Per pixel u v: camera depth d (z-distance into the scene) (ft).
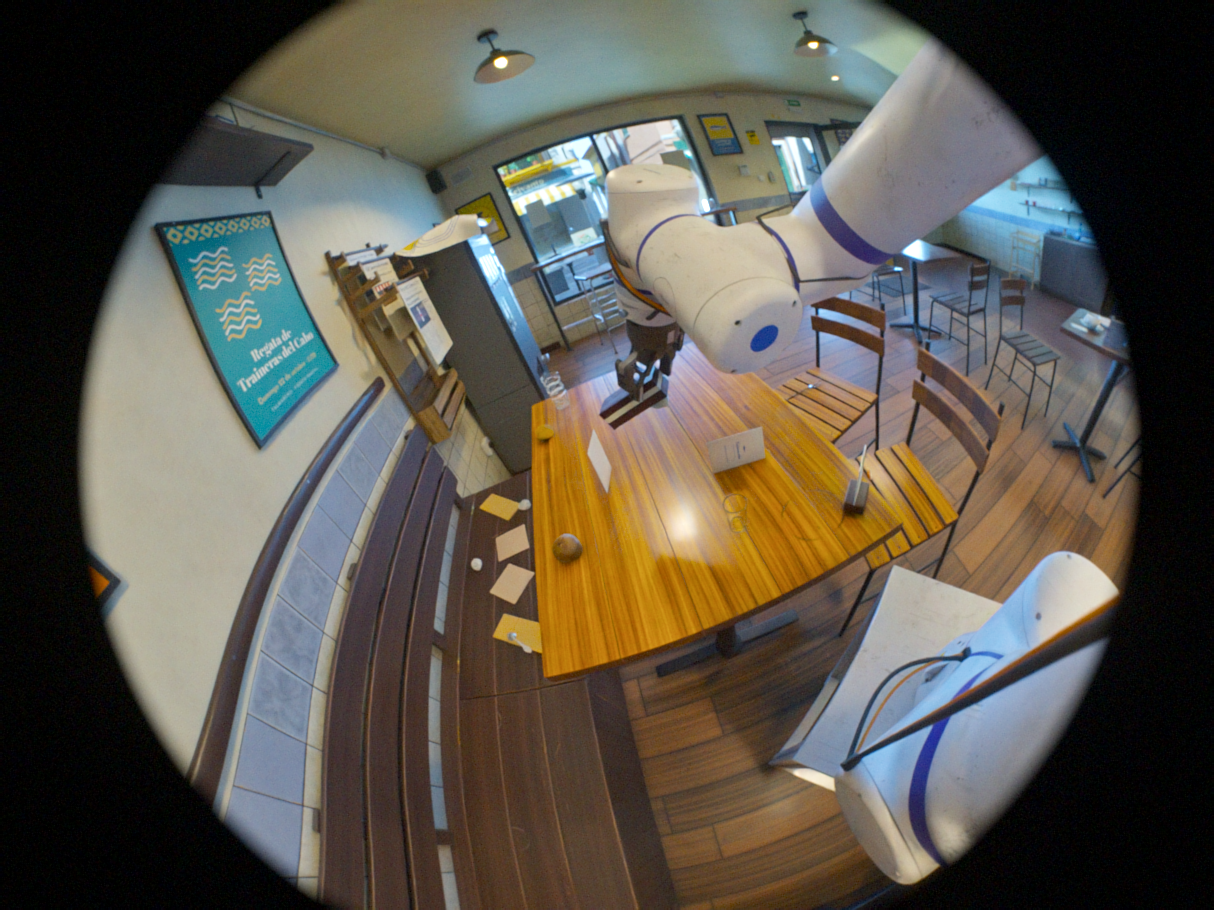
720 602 1.832
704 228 0.909
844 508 1.905
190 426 1.088
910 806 0.240
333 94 1.771
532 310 12.422
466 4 1.297
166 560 0.691
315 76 1.204
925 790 0.227
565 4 1.860
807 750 1.046
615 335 12.435
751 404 3.017
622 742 2.855
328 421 2.830
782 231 0.861
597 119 8.486
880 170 0.428
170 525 0.789
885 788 0.357
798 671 3.187
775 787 2.209
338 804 0.871
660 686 3.681
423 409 4.645
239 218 1.350
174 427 0.929
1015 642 0.387
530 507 4.531
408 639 2.692
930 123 0.213
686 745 2.997
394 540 3.126
